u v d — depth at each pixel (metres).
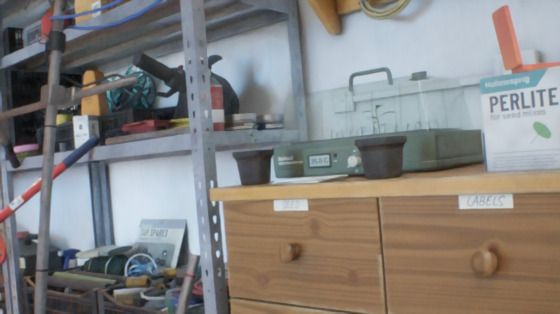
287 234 0.983
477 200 0.763
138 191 2.002
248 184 1.084
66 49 1.737
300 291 0.971
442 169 1.041
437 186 0.796
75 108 2.123
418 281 0.826
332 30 1.388
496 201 0.746
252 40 1.616
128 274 1.720
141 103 1.616
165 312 1.339
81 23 1.475
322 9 1.354
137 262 1.714
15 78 1.944
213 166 1.209
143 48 1.861
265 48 1.586
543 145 0.764
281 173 1.203
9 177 1.846
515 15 1.144
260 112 1.610
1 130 1.618
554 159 0.754
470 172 0.862
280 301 1.001
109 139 1.420
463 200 0.776
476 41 1.200
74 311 1.602
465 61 1.218
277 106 1.568
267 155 1.087
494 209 0.749
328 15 1.373
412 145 1.004
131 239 2.044
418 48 1.288
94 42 1.637
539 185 0.706
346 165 1.056
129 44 1.733
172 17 1.432
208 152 1.200
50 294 1.688
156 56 1.853
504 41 0.796
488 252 0.730
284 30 1.539
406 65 1.310
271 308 1.016
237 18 1.582
